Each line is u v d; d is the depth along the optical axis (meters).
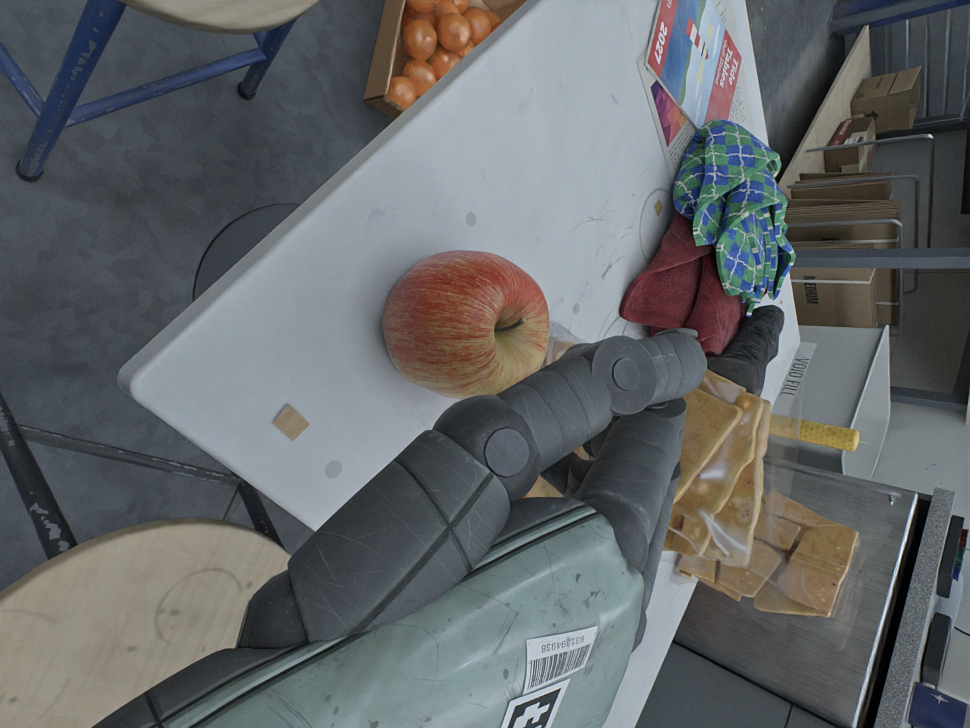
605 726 0.518
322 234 0.245
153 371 0.205
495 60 0.303
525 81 0.322
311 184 0.993
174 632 0.482
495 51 0.302
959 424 1.954
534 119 0.332
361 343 0.267
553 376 0.135
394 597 0.101
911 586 1.202
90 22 0.436
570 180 0.365
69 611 0.424
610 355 0.141
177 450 0.895
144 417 0.854
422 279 0.244
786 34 2.477
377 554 0.104
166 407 0.210
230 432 0.228
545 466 0.133
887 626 1.226
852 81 2.703
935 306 2.314
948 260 1.557
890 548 1.269
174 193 0.840
